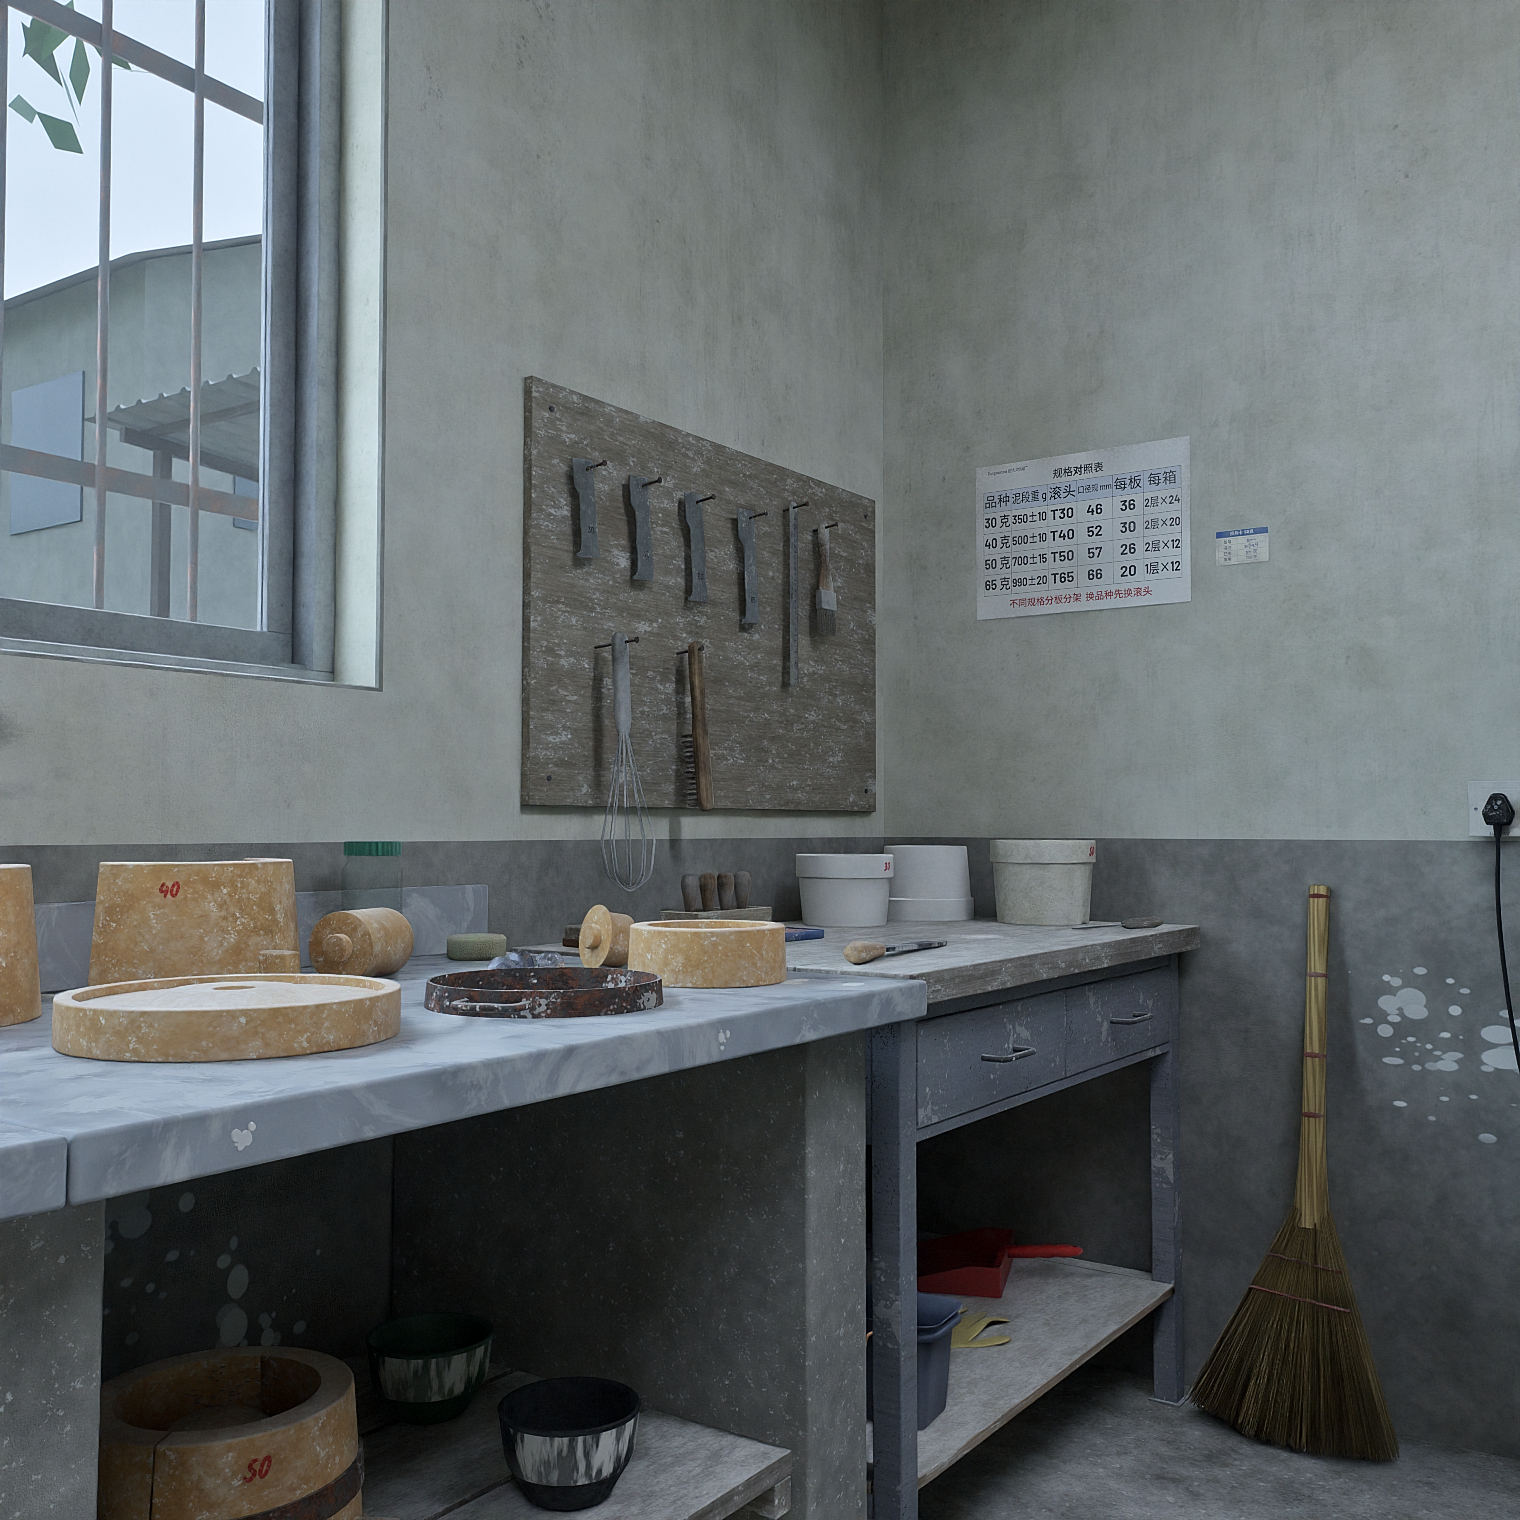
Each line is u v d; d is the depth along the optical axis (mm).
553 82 2191
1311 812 2477
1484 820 2282
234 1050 1060
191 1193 1652
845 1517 1568
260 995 1146
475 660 2030
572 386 2209
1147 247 2678
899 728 2936
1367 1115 2410
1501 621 2324
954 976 1785
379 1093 986
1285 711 2508
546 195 2172
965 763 2849
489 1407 1634
